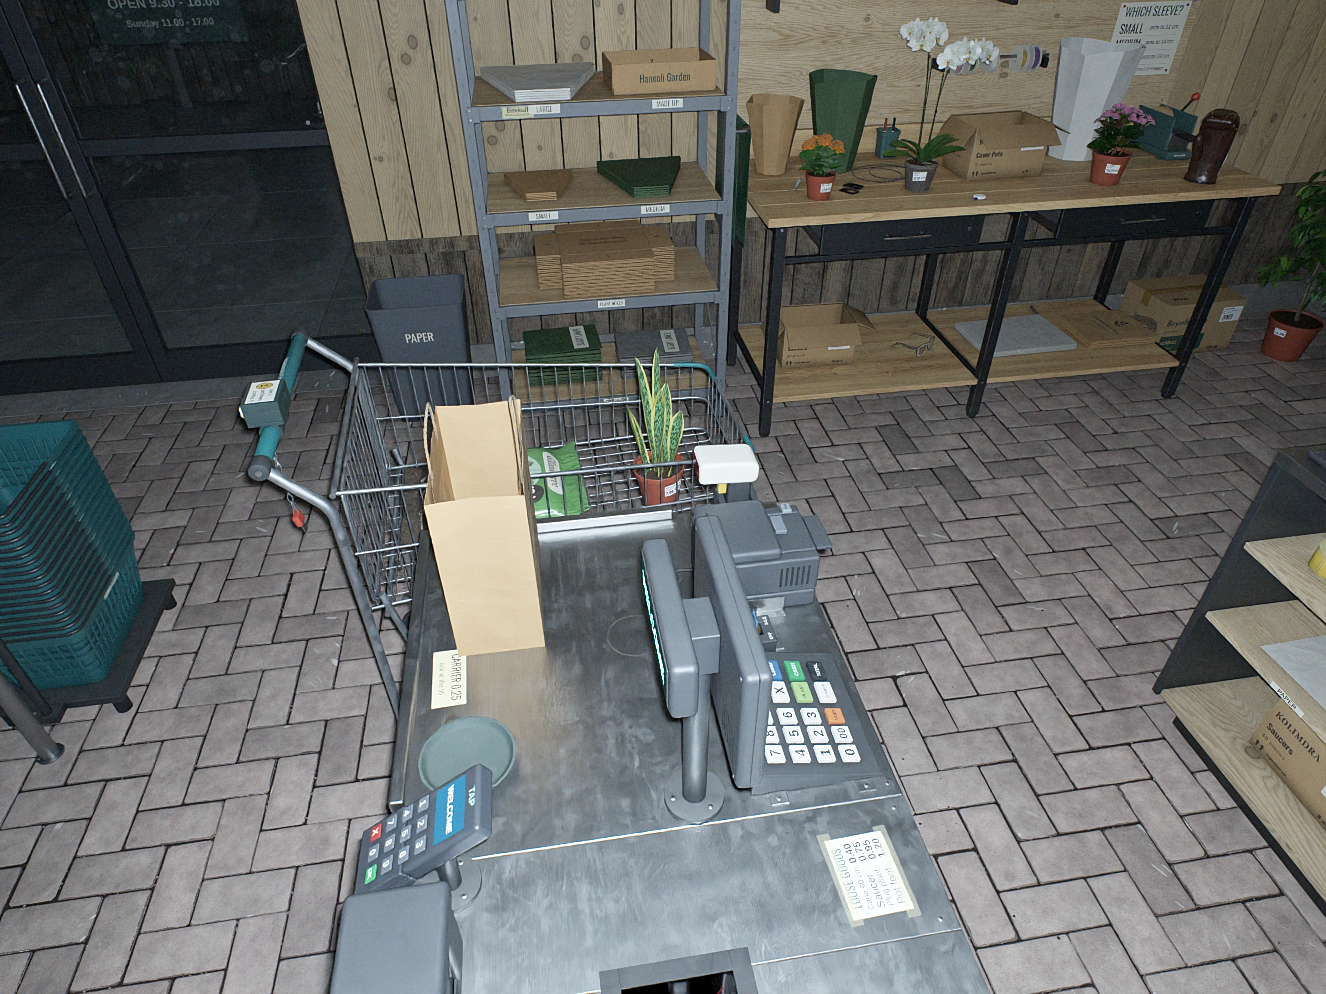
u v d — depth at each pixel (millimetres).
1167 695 2143
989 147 2917
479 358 3690
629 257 3038
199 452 3283
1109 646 2429
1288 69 3468
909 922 959
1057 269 3874
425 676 1258
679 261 3349
